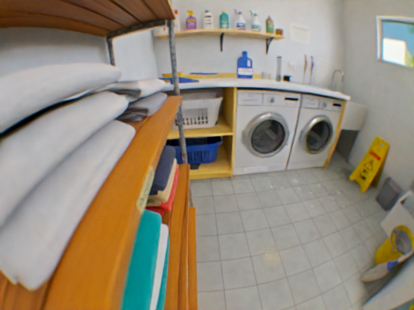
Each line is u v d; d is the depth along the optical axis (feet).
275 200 4.108
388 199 2.615
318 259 2.415
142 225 1.204
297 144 4.559
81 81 0.392
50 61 0.795
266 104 3.819
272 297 2.004
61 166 0.423
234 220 3.693
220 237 3.317
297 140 4.475
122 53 2.273
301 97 3.720
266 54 4.586
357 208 3.231
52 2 0.314
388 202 2.600
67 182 0.398
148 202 1.781
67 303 0.170
